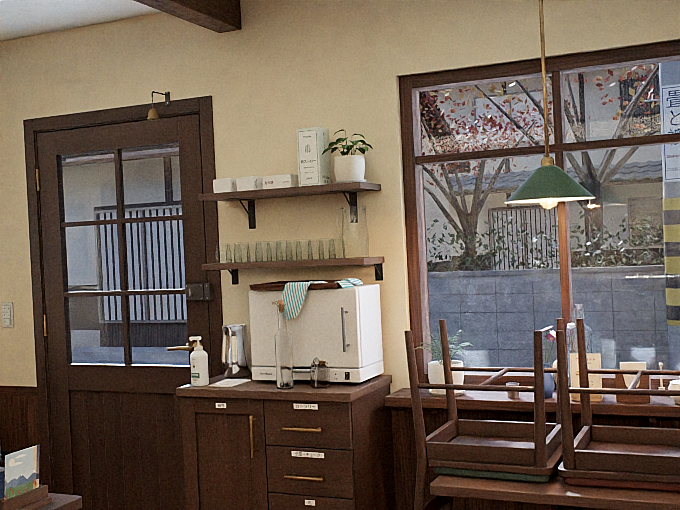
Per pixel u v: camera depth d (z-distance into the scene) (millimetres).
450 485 2527
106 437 3959
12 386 4169
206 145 3674
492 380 2695
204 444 3270
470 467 2584
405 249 3359
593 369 2786
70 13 3713
